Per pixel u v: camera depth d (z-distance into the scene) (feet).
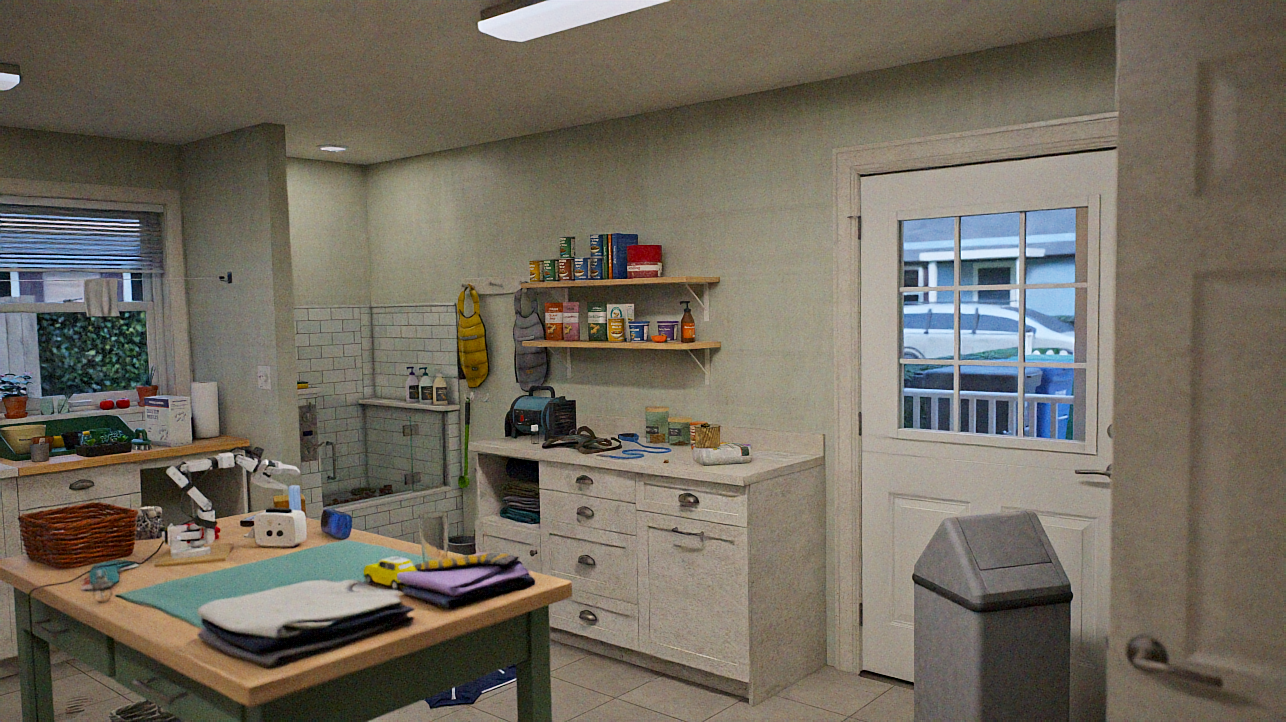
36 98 13.144
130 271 16.519
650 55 11.519
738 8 9.733
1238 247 4.979
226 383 16.549
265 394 15.720
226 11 9.490
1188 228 5.127
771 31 10.593
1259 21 4.850
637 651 13.691
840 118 12.865
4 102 13.351
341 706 6.217
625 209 15.412
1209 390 5.138
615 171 15.493
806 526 13.049
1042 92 11.181
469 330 17.666
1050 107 11.135
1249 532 5.040
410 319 19.210
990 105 11.576
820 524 13.329
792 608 12.846
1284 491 4.923
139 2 9.160
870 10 9.892
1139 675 5.445
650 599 13.141
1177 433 5.230
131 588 7.590
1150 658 5.338
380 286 19.840
